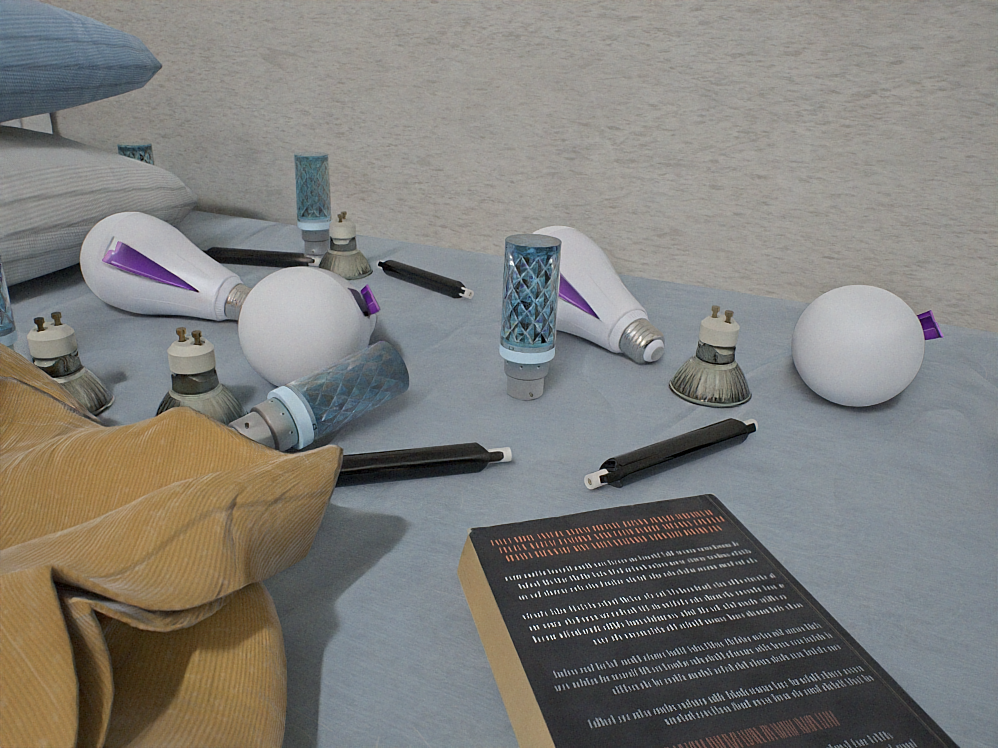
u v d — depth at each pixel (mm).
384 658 259
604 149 739
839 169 660
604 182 750
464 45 761
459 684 250
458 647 265
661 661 234
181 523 203
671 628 248
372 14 789
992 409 464
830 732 211
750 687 225
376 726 233
